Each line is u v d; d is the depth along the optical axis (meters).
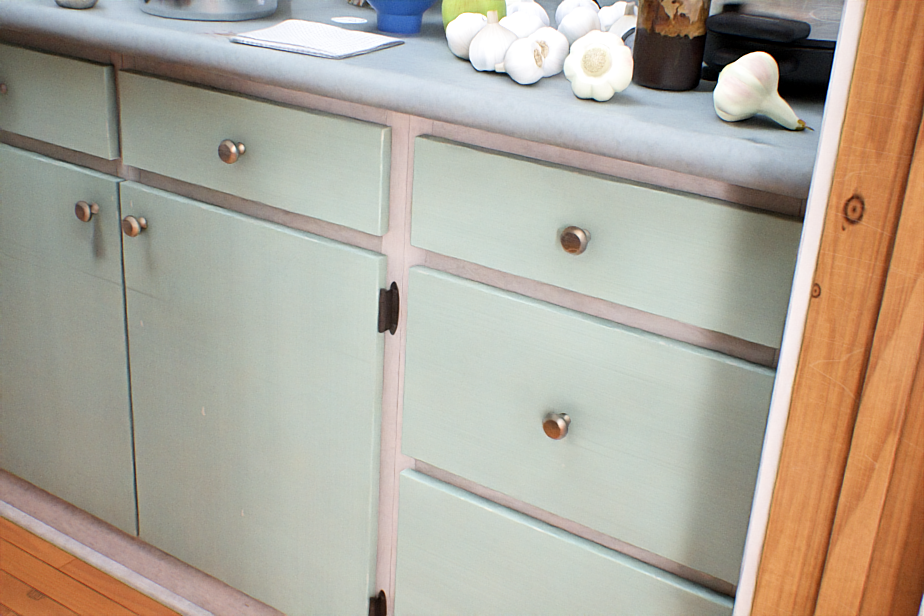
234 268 1.384
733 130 0.996
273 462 1.448
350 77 1.152
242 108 1.300
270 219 1.353
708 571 1.131
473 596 1.320
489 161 1.134
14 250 1.628
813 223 0.800
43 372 1.676
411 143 1.205
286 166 1.288
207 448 1.514
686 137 0.974
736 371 1.050
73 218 1.531
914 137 0.742
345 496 1.392
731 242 1.016
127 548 1.705
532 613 1.277
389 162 1.222
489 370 1.211
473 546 1.298
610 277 1.096
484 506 1.273
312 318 1.335
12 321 1.683
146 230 1.455
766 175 0.938
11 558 1.751
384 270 1.268
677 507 1.129
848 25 0.748
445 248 1.196
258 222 1.342
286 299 1.350
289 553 1.483
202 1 1.360
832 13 1.091
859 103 0.755
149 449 1.586
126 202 1.461
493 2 1.285
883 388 0.790
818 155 0.785
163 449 1.568
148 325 1.508
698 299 1.050
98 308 1.558
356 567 1.418
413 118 1.195
